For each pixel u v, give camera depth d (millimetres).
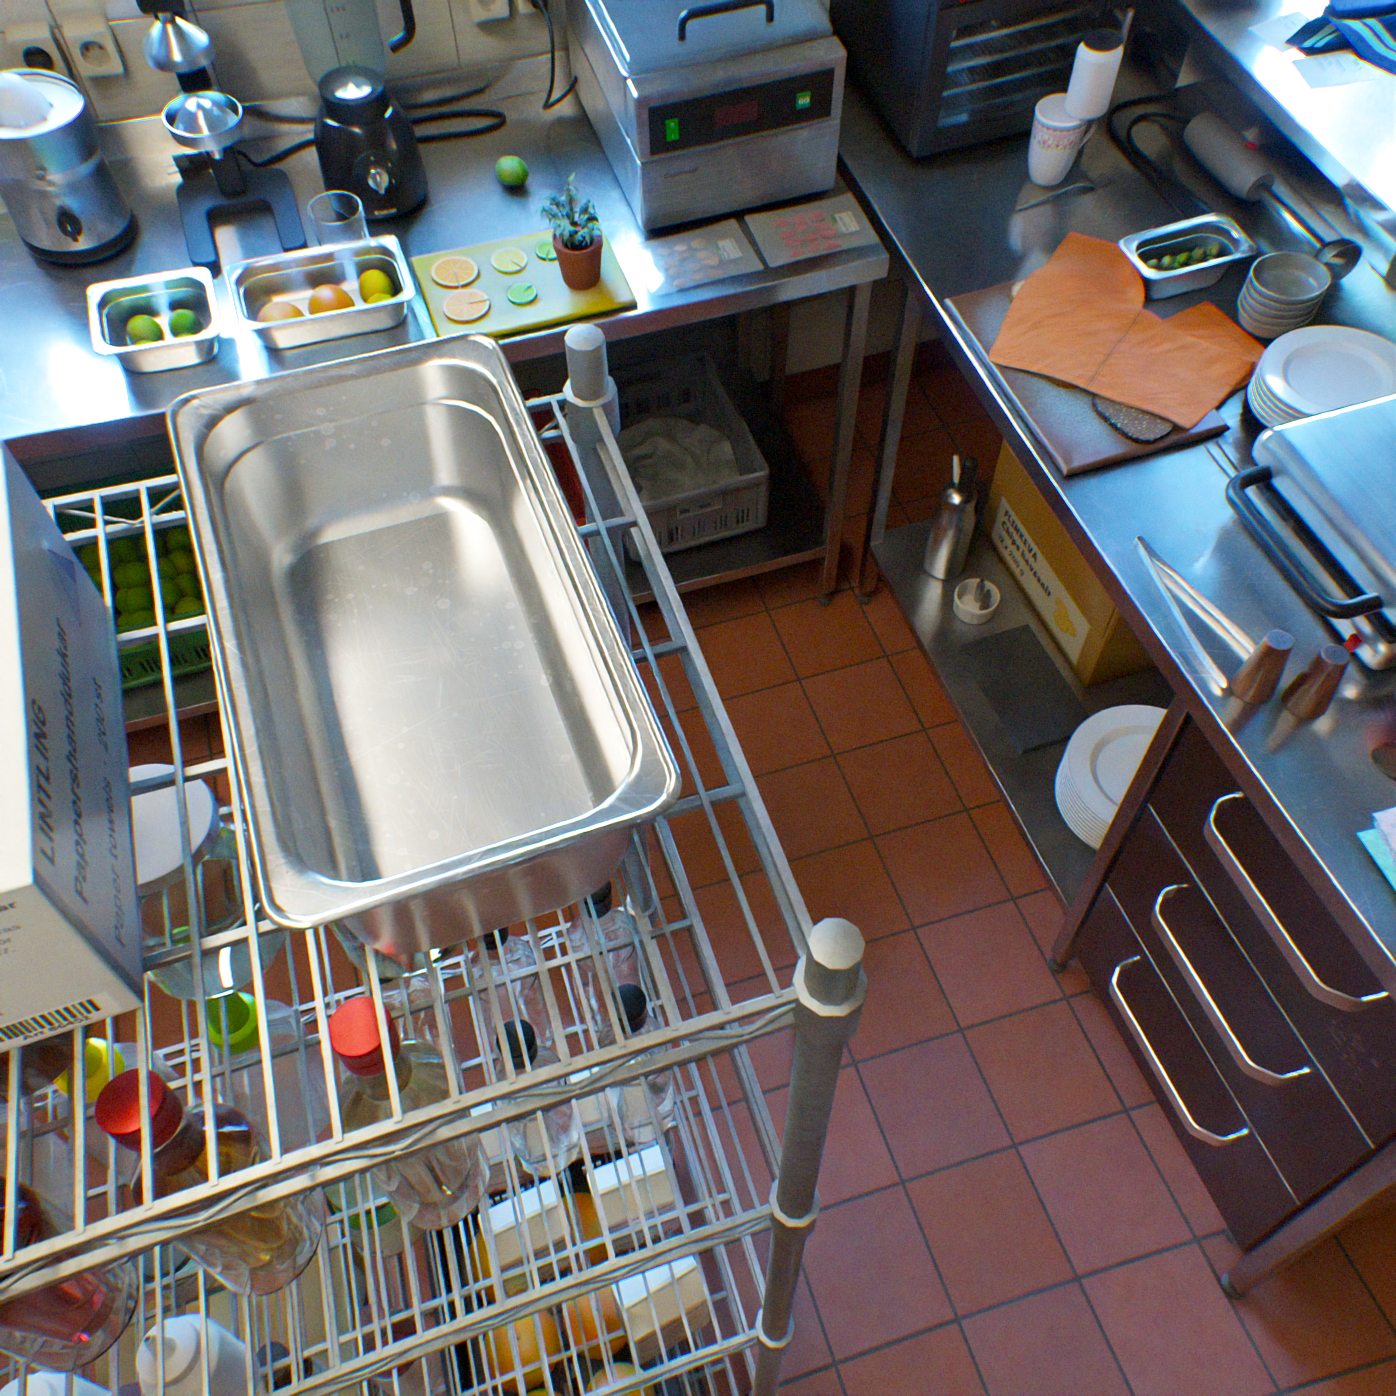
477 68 2381
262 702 608
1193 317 2046
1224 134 2211
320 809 651
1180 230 2076
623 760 605
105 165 2125
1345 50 2097
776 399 3155
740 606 2903
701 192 2168
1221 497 1836
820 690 2766
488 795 667
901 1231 2148
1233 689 1644
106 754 659
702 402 2938
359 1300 1840
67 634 655
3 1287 569
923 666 2797
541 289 2113
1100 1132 2234
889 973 2396
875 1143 2226
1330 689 1583
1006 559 2680
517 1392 1899
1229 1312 2086
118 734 692
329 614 738
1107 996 2205
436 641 725
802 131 2143
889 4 2240
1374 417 1716
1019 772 2406
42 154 2015
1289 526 1726
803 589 2928
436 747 685
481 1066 2314
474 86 2403
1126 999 2139
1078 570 2404
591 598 617
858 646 2831
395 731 691
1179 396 1924
